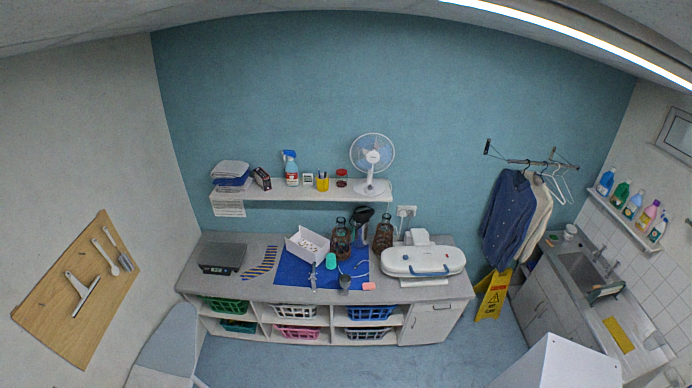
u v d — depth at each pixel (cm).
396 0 78.1
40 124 64.0
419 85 150.9
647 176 135.0
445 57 140.4
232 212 203.2
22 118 55.8
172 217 170.6
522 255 168.1
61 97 72.1
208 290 164.4
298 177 174.6
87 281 87.5
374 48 138.3
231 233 212.6
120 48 101.2
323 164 181.2
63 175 78.0
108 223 104.6
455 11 86.1
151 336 125.7
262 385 185.3
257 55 138.0
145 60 123.8
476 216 210.3
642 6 19.8
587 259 187.1
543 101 152.6
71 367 70.4
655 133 125.8
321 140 171.2
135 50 113.1
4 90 47.0
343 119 163.3
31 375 51.4
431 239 215.3
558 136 167.4
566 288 165.3
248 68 142.1
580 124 160.5
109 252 104.2
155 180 149.5
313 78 147.9
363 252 202.2
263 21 126.7
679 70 29.8
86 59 81.1
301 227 205.1
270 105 156.3
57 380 61.7
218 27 126.0
